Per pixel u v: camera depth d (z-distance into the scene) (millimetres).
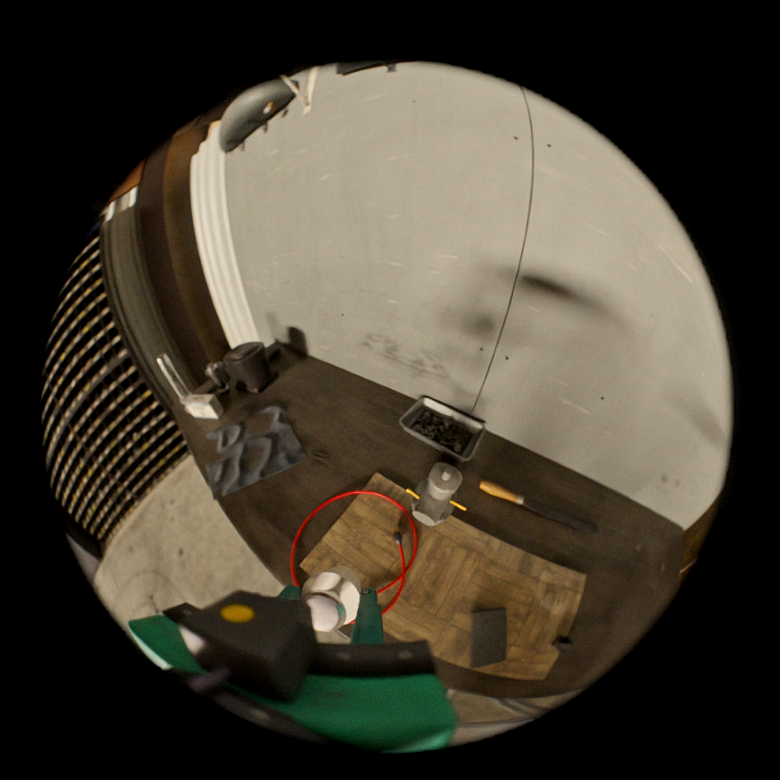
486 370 466
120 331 669
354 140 250
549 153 119
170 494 1169
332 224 438
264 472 459
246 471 461
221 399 660
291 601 50
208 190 574
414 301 466
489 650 189
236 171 409
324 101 152
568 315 292
